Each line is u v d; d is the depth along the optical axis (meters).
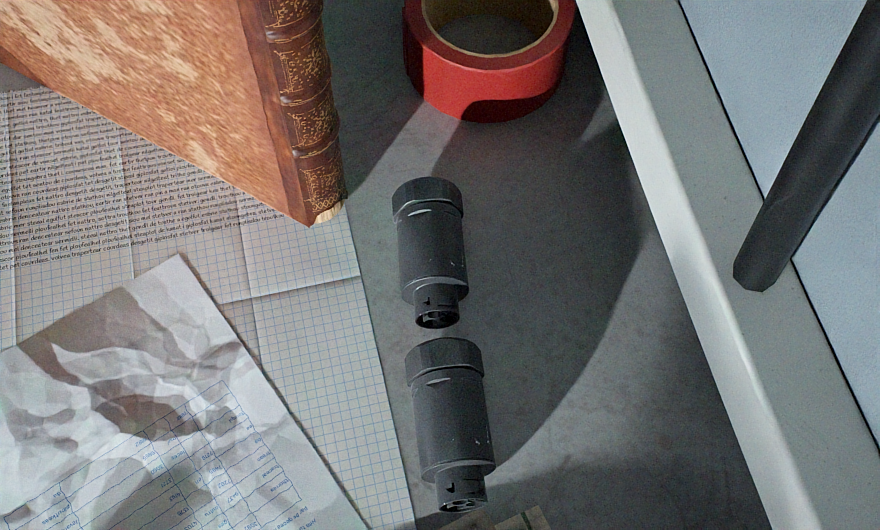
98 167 0.546
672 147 0.425
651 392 0.485
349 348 0.494
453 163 0.552
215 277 0.513
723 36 0.427
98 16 0.462
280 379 0.485
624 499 0.458
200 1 0.398
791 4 0.367
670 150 0.424
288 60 0.406
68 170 0.545
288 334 0.497
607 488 0.461
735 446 0.472
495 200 0.540
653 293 0.512
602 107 0.573
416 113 0.569
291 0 0.378
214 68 0.439
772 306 0.387
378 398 0.481
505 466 0.465
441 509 0.440
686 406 0.482
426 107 0.571
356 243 0.525
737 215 0.408
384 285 0.512
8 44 0.551
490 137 0.561
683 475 0.465
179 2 0.409
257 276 0.513
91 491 0.456
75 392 0.480
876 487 0.352
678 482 0.463
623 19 0.461
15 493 0.456
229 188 0.541
